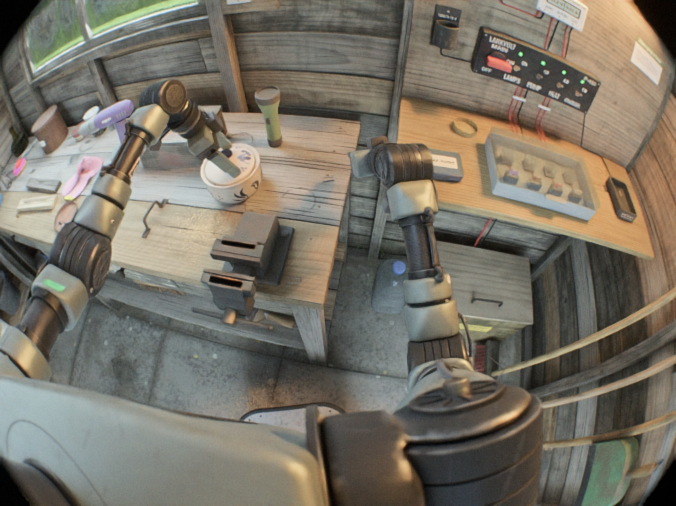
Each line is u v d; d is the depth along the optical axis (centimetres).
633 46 36.8
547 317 133.9
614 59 45.8
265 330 128.1
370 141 59.8
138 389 135.2
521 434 12.3
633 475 33.6
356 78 85.5
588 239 63.0
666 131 49.1
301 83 90.1
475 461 12.0
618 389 68.5
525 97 70.4
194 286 83.5
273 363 144.9
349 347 148.8
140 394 134.1
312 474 9.8
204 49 80.4
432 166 48.2
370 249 157.6
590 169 73.0
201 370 142.1
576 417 88.6
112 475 8.3
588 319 99.1
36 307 27.5
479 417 13.7
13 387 9.1
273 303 82.0
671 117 43.7
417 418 15.7
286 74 87.4
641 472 30.3
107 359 141.0
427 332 46.6
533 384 131.3
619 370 71.3
